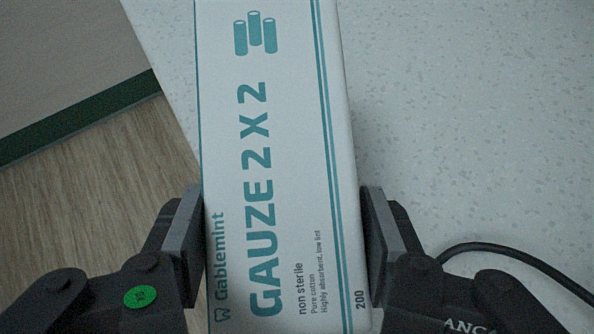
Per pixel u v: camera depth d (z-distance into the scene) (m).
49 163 1.204
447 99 0.244
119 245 1.074
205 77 0.133
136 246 1.068
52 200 1.150
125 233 1.087
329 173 0.128
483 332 0.098
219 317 0.120
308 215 0.126
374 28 0.273
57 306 0.087
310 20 0.137
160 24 0.292
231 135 0.130
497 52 0.256
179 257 0.107
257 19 0.137
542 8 0.268
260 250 0.124
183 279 0.110
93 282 0.100
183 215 0.119
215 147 0.129
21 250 1.093
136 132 1.224
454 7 0.275
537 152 0.224
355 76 0.257
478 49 0.258
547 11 0.266
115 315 0.095
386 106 0.246
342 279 0.123
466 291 0.102
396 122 0.240
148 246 0.113
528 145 0.227
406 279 0.098
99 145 1.216
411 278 0.099
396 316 0.082
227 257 0.123
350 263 0.124
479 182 0.220
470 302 0.099
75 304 0.090
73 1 0.934
